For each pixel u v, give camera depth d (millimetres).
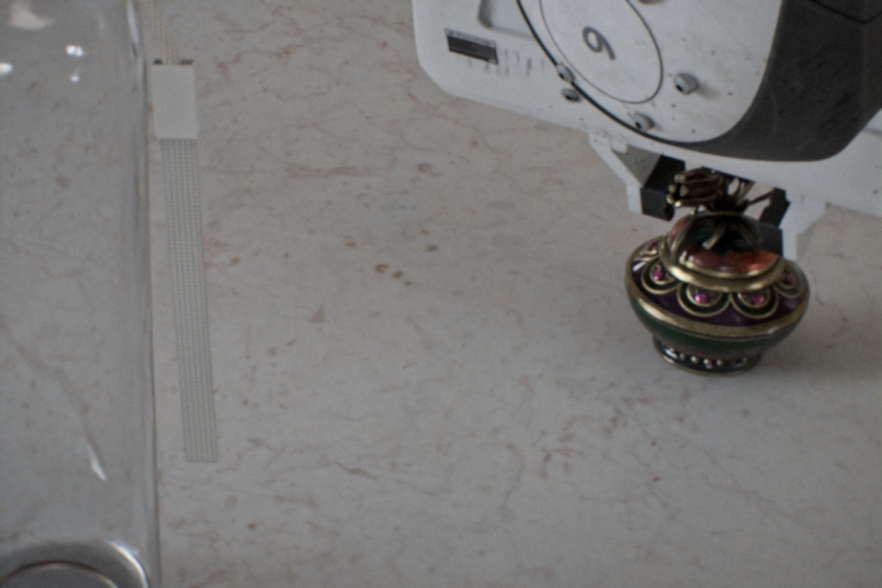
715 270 679
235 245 758
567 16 405
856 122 397
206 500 631
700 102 397
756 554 622
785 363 710
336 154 819
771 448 668
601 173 817
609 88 412
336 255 755
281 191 792
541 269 754
